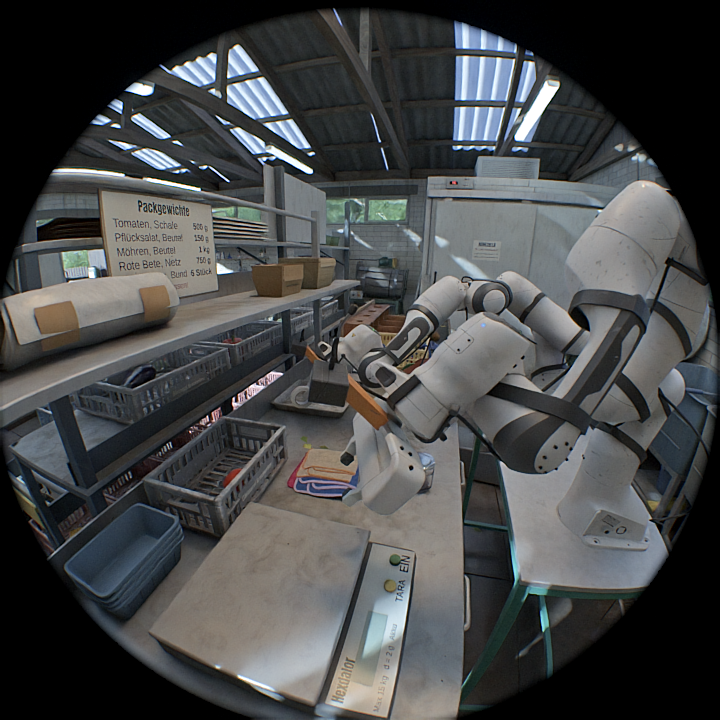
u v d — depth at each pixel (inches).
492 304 34.34
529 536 25.32
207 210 28.81
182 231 26.25
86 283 14.40
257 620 15.98
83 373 12.11
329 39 59.61
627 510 22.90
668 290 17.28
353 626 16.64
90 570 18.12
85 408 33.54
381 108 104.93
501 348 14.33
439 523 27.09
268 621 15.97
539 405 13.90
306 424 42.79
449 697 14.38
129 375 38.58
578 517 25.04
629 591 19.36
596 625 43.96
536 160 126.95
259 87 137.05
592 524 23.85
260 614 16.32
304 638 15.21
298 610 16.70
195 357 45.50
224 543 20.83
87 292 14.14
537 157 171.32
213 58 115.82
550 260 129.70
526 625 46.74
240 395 96.10
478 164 133.97
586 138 143.09
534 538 25.09
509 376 16.43
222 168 173.56
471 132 159.78
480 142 164.29
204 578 18.17
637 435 22.08
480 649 43.72
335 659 14.88
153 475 25.26
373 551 21.65
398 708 13.96
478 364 14.53
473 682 28.00
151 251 23.45
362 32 79.57
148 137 122.07
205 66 120.76
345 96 144.04
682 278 16.17
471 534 66.38
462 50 103.54
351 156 196.92
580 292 14.34
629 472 22.27
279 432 32.18
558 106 124.11
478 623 47.94
